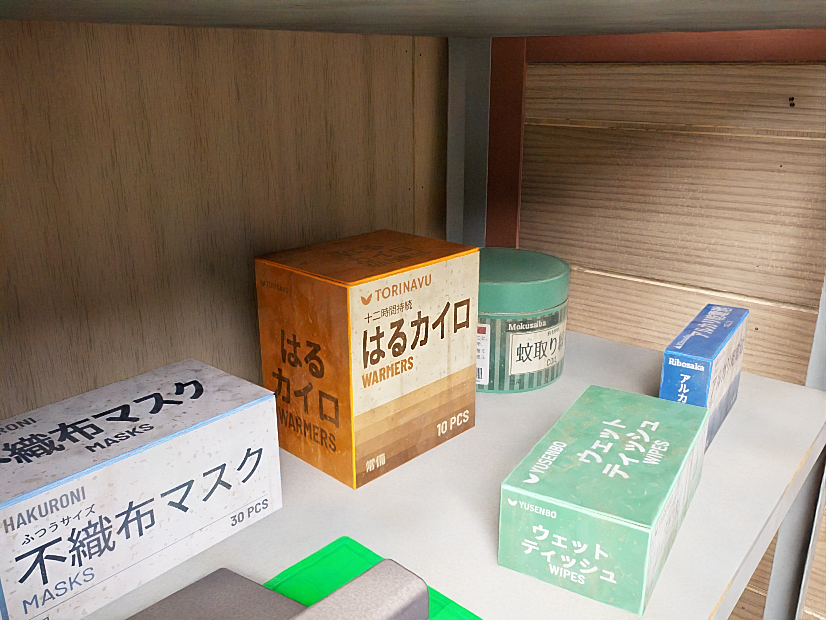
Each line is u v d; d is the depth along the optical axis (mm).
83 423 454
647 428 509
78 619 416
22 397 560
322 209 768
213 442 463
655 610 424
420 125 866
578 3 361
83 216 570
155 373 528
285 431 591
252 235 703
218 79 640
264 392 494
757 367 818
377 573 309
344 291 497
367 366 524
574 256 927
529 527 441
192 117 627
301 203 744
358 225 817
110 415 464
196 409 471
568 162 900
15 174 525
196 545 470
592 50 845
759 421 647
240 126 667
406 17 468
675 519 472
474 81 869
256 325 729
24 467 404
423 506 524
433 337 570
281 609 381
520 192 952
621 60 827
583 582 431
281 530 497
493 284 667
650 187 844
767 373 813
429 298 556
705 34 765
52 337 569
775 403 681
